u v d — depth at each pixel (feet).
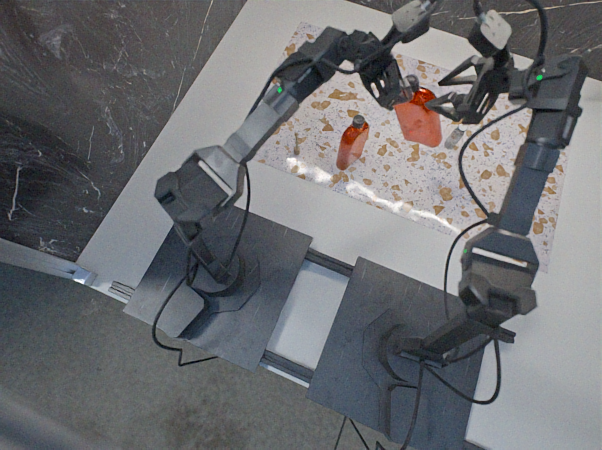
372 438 4.806
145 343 5.175
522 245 1.631
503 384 2.849
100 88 2.671
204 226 1.716
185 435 4.785
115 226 3.255
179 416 4.862
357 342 2.830
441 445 2.595
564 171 3.511
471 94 1.811
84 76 2.499
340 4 4.240
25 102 2.171
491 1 3.615
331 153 3.543
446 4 3.825
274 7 4.209
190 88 3.792
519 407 2.794
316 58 1.592
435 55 3.995
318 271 3.140
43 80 2.226
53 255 2.863
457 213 3.343
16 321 5.254
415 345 2.261
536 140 1.572
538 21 3.607
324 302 3.049
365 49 1.721
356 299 2.944
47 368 5.043
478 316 1.651
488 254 3.215
